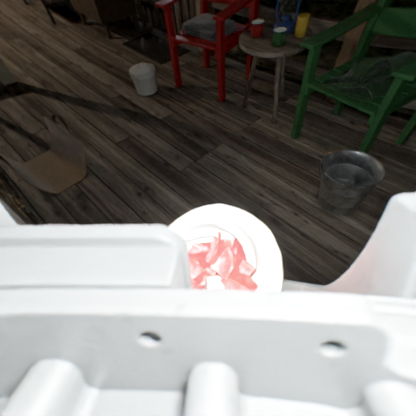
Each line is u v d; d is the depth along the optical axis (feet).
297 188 5.882
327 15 11.209
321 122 7.208
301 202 5.640
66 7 13.637
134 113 8.136
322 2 11.954
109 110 8.320
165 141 7.286
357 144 6.584
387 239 0.176
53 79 9.684
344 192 4.816
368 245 0.197
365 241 4.992
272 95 8.180
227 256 0.428
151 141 7.269
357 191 4.723
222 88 7.892
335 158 5.278
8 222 0.202
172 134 7.394
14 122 8.185
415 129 6.716
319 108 7.590
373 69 5.199
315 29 7.145
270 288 0.435
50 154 7.177
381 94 5.165
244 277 0.419
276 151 6.661
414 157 6.171
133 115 8.076
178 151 6.943
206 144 7.033
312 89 5.977
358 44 6.211
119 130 7.663
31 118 8.278
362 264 0.207
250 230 0.446
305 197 5.713
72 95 8.982
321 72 7.571
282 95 7.840
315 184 5.914
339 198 4.987
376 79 5.275
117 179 6.462
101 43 11.315
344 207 5.143
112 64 10.167
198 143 7.081
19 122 8.173
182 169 6.525
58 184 6.475
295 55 9.636
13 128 8.000
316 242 5.052
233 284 0.412
